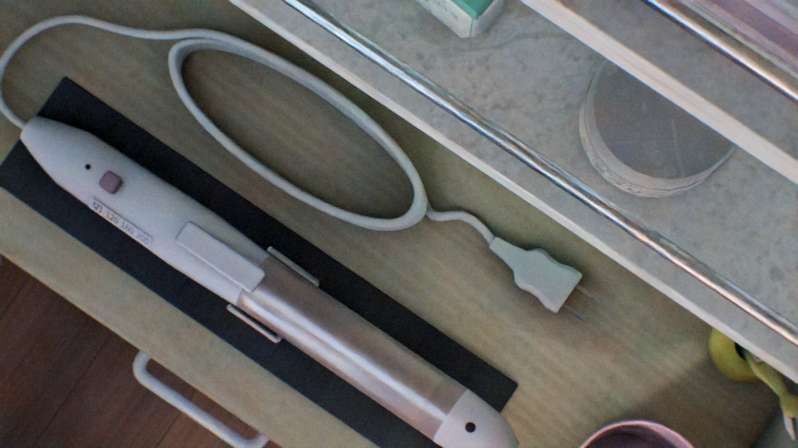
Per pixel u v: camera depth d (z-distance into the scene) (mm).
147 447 1980
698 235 695
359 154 1094
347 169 1093
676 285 693
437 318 1083
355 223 1075
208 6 1104
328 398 1076
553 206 696
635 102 656
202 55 1101
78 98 1096
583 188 671
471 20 670
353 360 1021
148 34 1079
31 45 1102
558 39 703
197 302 1083
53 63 1101
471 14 651
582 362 1080
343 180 1092
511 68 702
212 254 1028
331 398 1076
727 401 1077
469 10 649
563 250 1087
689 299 693
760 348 691
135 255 1086
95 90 1099
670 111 656
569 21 427
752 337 691
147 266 1084
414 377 1016
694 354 1081
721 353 1050
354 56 703
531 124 700
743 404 1077
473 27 682
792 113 418
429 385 1015
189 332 1083
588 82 702
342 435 1076
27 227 1090
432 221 1090
